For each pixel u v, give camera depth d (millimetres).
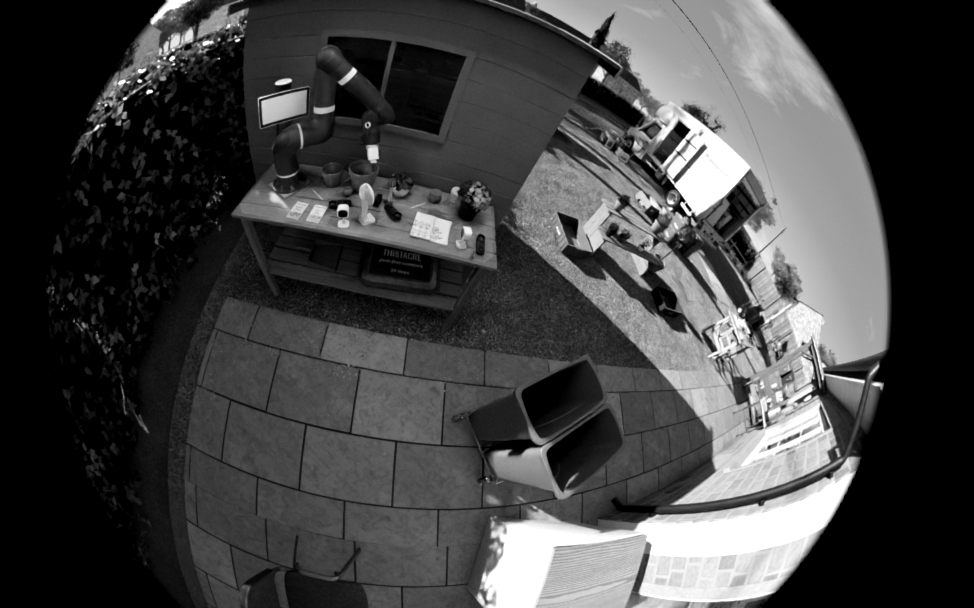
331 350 1672
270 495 1016
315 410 1435
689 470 2096
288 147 893
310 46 683
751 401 3365
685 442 2297
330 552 960
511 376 2046
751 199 4832
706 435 2495
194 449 884
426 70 1619
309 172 1263
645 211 5300
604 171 5754
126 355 632
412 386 1754
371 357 1755
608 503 1673
